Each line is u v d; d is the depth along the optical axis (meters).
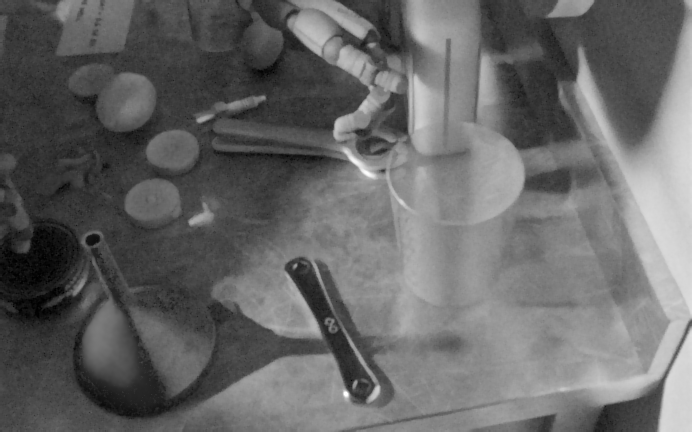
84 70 0.904
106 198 0.807
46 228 0.750
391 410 0.652
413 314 0.704
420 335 0.691
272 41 0.878
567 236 0.742
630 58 0.628
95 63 0.931
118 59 0.933
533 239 0.743
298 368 0.680
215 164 0.825
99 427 0.659
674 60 0.558
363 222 0.768
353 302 0.715
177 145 0.825
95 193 0.812
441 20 0.696
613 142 0.689
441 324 0.696
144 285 0.709
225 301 0.721
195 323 0.681
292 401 0.662
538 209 0.763
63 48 0.950
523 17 0.817
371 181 0.797
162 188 0.791
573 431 0.792
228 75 0.903
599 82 0.698
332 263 0.742
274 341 0.697
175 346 0.659
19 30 0.978
